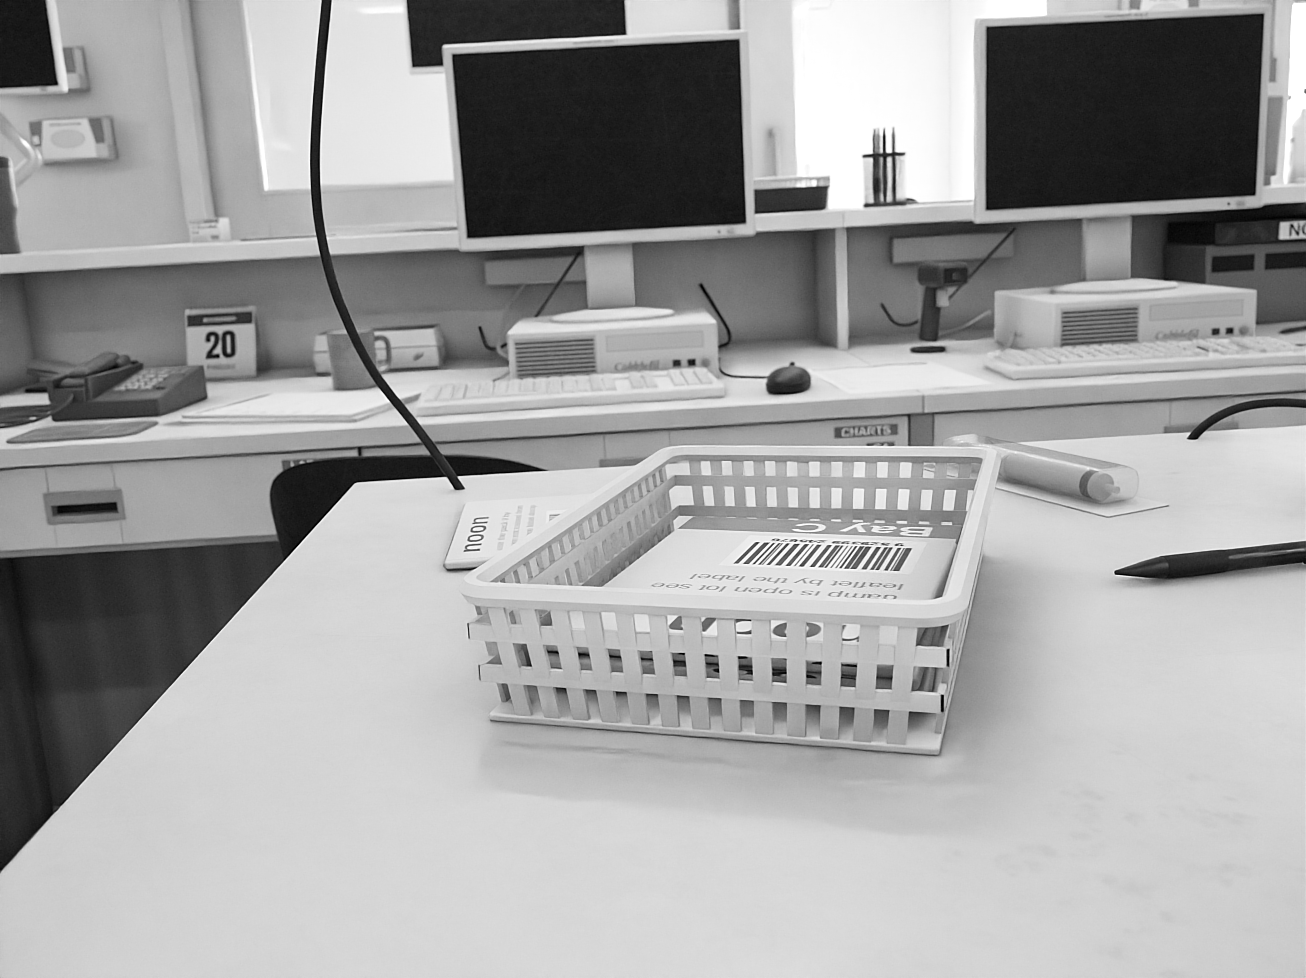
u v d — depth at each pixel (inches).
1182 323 79.11
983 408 68.74
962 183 299.55
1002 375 73.55
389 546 26.00
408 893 12.45
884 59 303.71
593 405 70.46
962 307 99.63
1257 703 15.87
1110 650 17.96
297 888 12.66
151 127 163.37
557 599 15.58
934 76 305.04
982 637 18.77
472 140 80.34
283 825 14.02
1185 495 26.65
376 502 30.22
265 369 96.66
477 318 98.19
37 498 68.03
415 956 11.37
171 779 15.37
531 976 10.98
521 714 16.46
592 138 80.52
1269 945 10.85
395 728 16.56
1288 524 23.99
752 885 12.26
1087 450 31.78
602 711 16.07
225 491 68.38
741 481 24.35
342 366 82.21
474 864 12.95
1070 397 68.81
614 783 14.62
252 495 68.49
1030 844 12.74
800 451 23.85
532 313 98.29
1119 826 13.01
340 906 12.28
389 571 24.11
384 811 14.23
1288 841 12.53
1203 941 10.96
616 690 15.88
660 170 81.06
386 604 22.02
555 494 30.04
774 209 90.23
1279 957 10.68
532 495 30.06
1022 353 74.57
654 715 16.22
